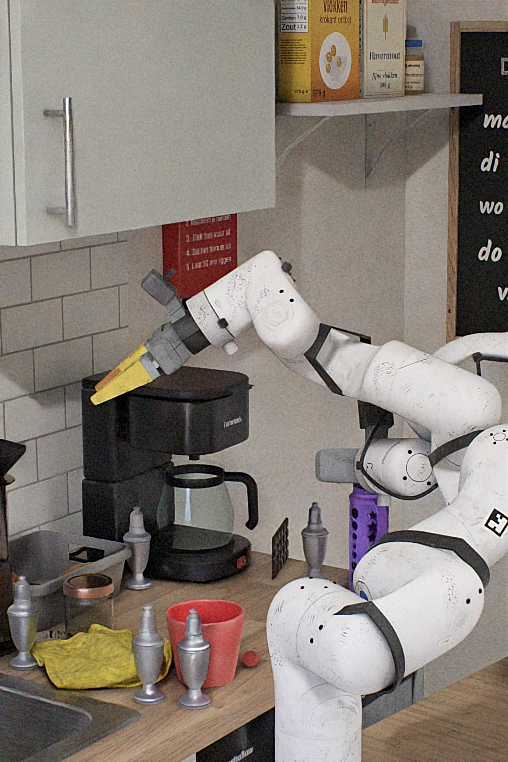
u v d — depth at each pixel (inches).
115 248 113.63
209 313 84.85
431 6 142.10
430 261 146.33
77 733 83.17
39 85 86.71
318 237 135.56
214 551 107.19
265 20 103.07
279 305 82.84
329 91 123.56
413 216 146.52
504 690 91.41
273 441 133.23
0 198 87.66
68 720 86.77
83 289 111.30
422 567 69.40
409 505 151.74
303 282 134.41
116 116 92.17
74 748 81.26
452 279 144.21
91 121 90.46
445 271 145.66
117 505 107.66
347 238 139.34
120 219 93.43
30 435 108.45
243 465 130.04
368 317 143.60
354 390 84.24
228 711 86.88
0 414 105.85
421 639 68.25
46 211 88.23
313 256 135.24
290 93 122.04
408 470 83.27
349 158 138.25
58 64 87.75
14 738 89.09
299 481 137.13
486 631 149.41
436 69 142.85
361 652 66.97
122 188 93.28
